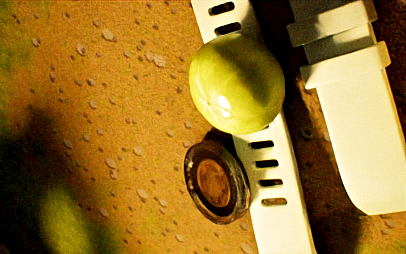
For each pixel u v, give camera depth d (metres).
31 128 0.281
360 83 0.173
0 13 0.258
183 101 0.226
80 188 0.281
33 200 0.306
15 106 0.280
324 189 0.210
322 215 0.215
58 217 0.301
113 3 0.223
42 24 0.248
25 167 0.297
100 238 0.290
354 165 0.179
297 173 0.202
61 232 0.305
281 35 0.193
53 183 0.290
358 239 0.211
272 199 0.224
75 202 0.288
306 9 0.177
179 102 0.227
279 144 0.201
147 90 0.233
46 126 0.275
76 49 0.244
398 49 0.175
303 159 0.209
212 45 0.175
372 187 0.178
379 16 0.174
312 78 0.176
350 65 0.168
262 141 0.215
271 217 0.210
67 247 0.308
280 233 0.209
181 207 0.251
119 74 0.237
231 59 0.168
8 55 0.267
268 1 0.190
